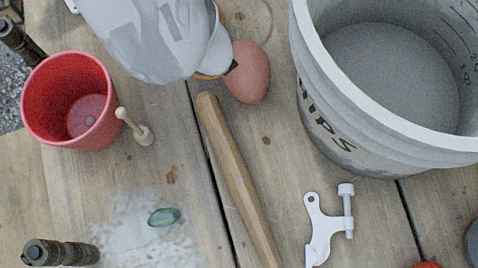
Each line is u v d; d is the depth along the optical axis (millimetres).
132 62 307
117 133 538
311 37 312
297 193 522
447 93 539
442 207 507
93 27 277
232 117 551
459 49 513
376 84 547
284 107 551
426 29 543
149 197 529
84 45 591
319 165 529
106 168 542
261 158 535
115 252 513
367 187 519
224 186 529
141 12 269
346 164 492
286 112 549
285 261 501
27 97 477
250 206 481
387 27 568
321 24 523
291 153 535
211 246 510
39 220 1327
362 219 509
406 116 534
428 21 528
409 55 555
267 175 529
